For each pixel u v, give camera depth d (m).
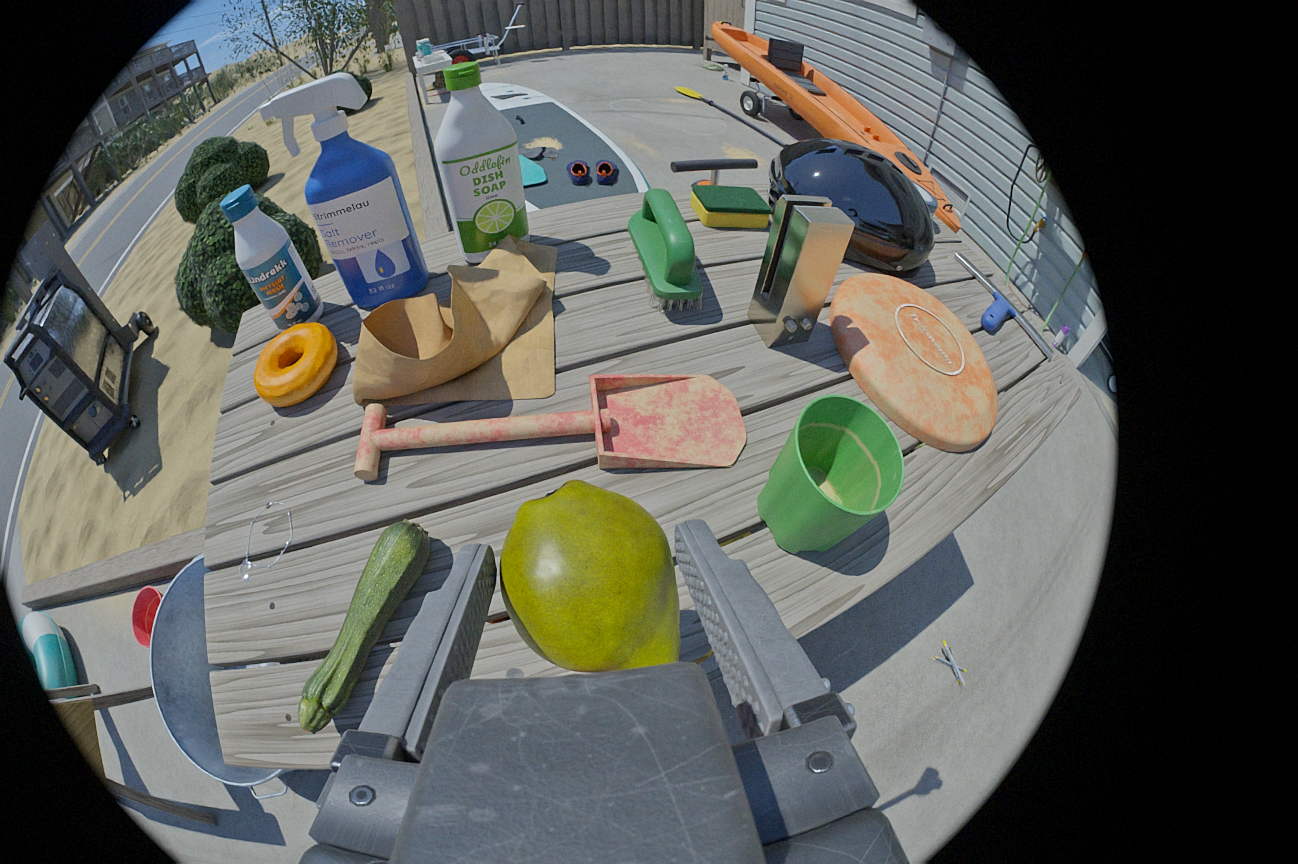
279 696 0.260
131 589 1.095
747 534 0.847
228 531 0.337
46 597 0.963
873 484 0.260
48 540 1.218
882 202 0.387
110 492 1.344
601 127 2.583
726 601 0.105
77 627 0.981
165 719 0.633
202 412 1.512
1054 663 0.624
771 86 2.295
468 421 0.357
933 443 0.318
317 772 0.821
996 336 0.392
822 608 0.268
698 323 0.417
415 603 0.300
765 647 0.083
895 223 0.392
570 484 0.167
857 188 0.393
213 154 2.306
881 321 0.367
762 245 0.484
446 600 0.123
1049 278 1.306
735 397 0.369
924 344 0.347
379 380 0.351
